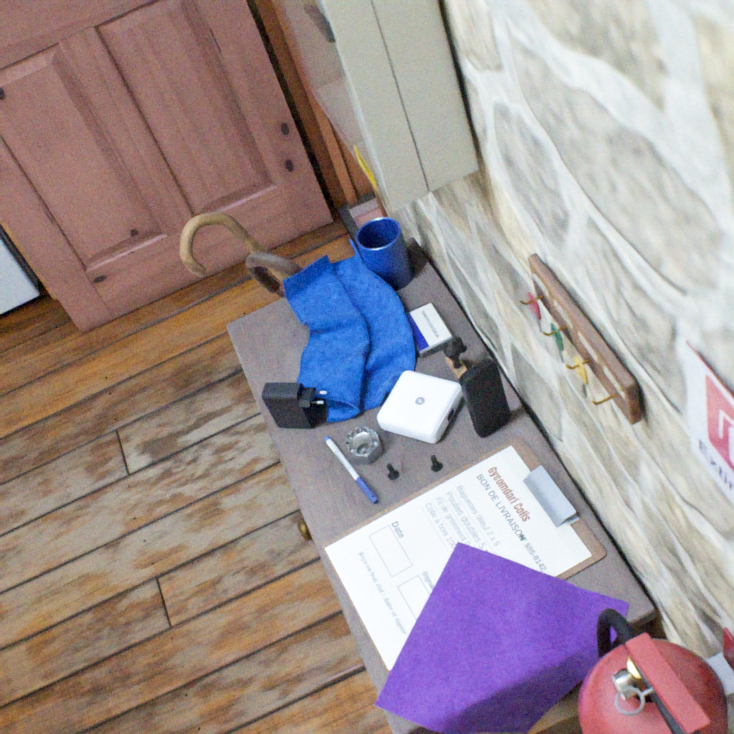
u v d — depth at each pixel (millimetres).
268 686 2233
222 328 2958
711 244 673
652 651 937
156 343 2993
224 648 2319
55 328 3154
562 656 1291
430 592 1392
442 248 1672
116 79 2587
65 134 2648
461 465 1511
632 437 1064
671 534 1097
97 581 2525
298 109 2877
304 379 1688
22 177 2687
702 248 690
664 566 1203
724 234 643
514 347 1472
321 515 1521
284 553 2435
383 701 1315
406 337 1659
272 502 2536
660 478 1039
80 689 2346
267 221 3030
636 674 959
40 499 2739
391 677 1330
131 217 2880
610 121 737
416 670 1328
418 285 1758
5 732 2326
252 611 2360
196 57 2618
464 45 998
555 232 1003
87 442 2827
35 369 3061
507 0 828
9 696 2383
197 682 2283
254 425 2703
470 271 1530
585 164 821
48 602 2523
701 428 825
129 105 2646
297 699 2202
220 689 2258
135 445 2769
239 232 1979
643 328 858
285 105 2788
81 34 2479
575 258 982
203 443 2710
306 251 3072
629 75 674
